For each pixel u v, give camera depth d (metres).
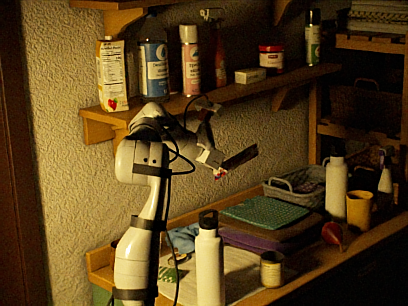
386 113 2.590
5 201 1.966
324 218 2.312
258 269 2.107
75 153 2.052
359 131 2.613
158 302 1.945
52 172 2.010
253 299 1.941
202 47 2.321
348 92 2.682
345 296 2.257
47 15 1.904
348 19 2.657
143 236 1.459
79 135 2.050
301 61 2.596
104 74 1.938
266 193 2.520
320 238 2.299
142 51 2.007
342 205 2.397
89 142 2.056
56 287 2.096
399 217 2.435
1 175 1.947
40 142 1.964
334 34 2.591
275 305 1.944
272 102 2.610
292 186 2.649
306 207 2.418
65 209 2.065
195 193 2.428
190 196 2.414
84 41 2.001
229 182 2.539
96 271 2.138
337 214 2.404
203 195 2.458
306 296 2.091
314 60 2.504
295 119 2.734
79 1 1.905
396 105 2.548
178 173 1.507
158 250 1.485
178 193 2.372
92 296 2.198
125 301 1.465
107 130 2.093
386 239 2.298
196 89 2.123
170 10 2.197
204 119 1.912
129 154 1.459
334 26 2.793
